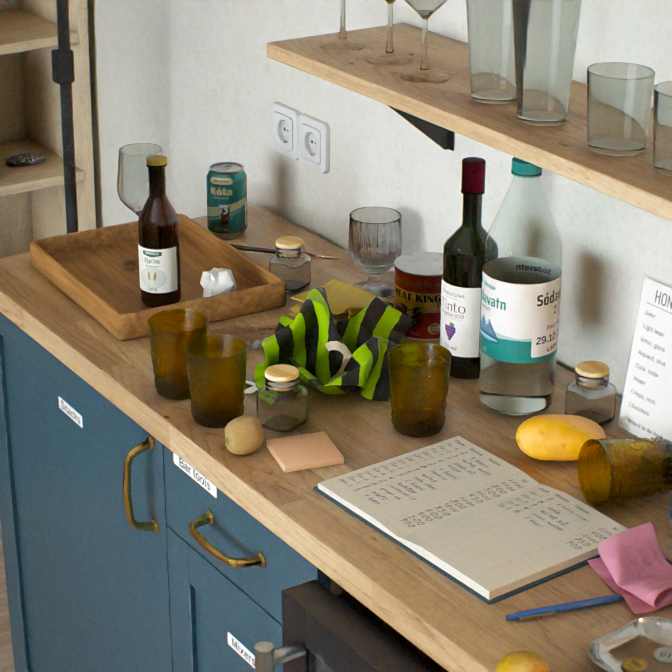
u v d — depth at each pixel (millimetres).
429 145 2598
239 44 3009
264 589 2165
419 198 2650
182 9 3157
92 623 2720
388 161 2699
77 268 2743
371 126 2718
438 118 2149
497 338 2229
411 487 2073
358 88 2285
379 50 2418
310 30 2807
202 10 3095
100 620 2688
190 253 2805
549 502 2032
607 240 2301
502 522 1989
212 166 2872
